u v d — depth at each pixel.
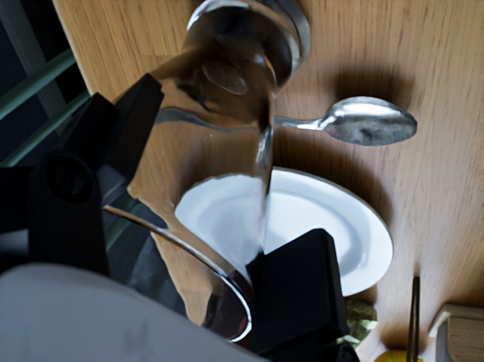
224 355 0.055
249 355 0.059
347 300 0.433
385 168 0.290
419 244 0.342
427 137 0.261
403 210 0.317
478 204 0.290
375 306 0.438
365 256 0.348
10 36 1.157
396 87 0.241
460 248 0.331
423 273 0.371
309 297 0.122
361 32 0.222
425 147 0.267
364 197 0.318
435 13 0.201
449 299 0.393
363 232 0.325
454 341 0.375
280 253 0.144
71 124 0.098
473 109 0.235
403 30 0.214
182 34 0.254
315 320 0.115
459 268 0.351
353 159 0.293
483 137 0.247
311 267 0.129
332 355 0.108
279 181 0.306
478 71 0.217
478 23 0.197
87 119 0.089
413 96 0.242
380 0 0.205
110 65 0.288
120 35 0.266
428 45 0.215
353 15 0.216
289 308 0.125
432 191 0.294
